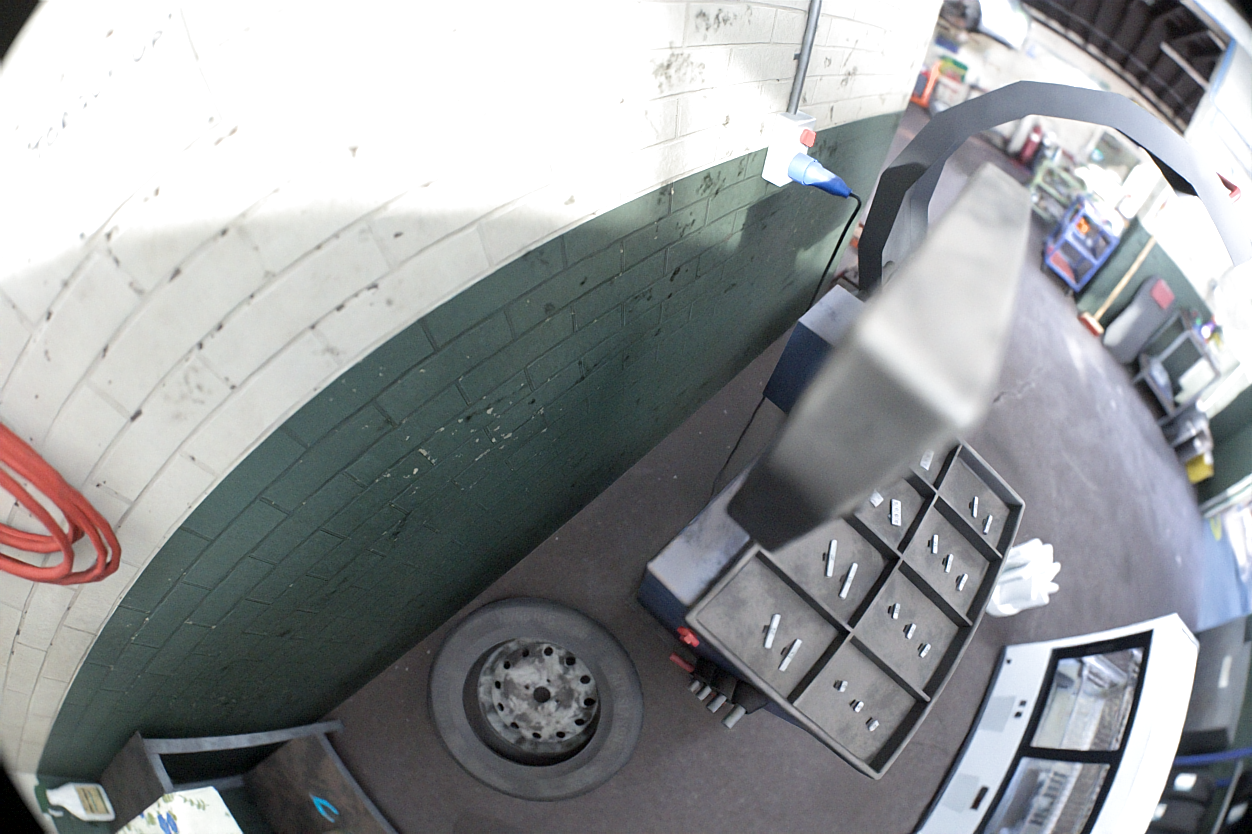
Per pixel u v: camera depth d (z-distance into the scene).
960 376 0.136
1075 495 1.483
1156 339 1.701
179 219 0.169
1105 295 2.045
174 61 0.081
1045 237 2.779
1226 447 1.101
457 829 0.845
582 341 0.763
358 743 0.964
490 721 0.972
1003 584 1.159
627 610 1.304
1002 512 0.593
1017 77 3.502
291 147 0.217
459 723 0.844
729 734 1.086
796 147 0.699
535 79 0.336
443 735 0.812
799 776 0.989
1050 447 1.636
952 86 4.633
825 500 0.240
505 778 0.768
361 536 0.628
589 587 1.339
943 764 0.930
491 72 0.299
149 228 0.148
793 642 0.505
